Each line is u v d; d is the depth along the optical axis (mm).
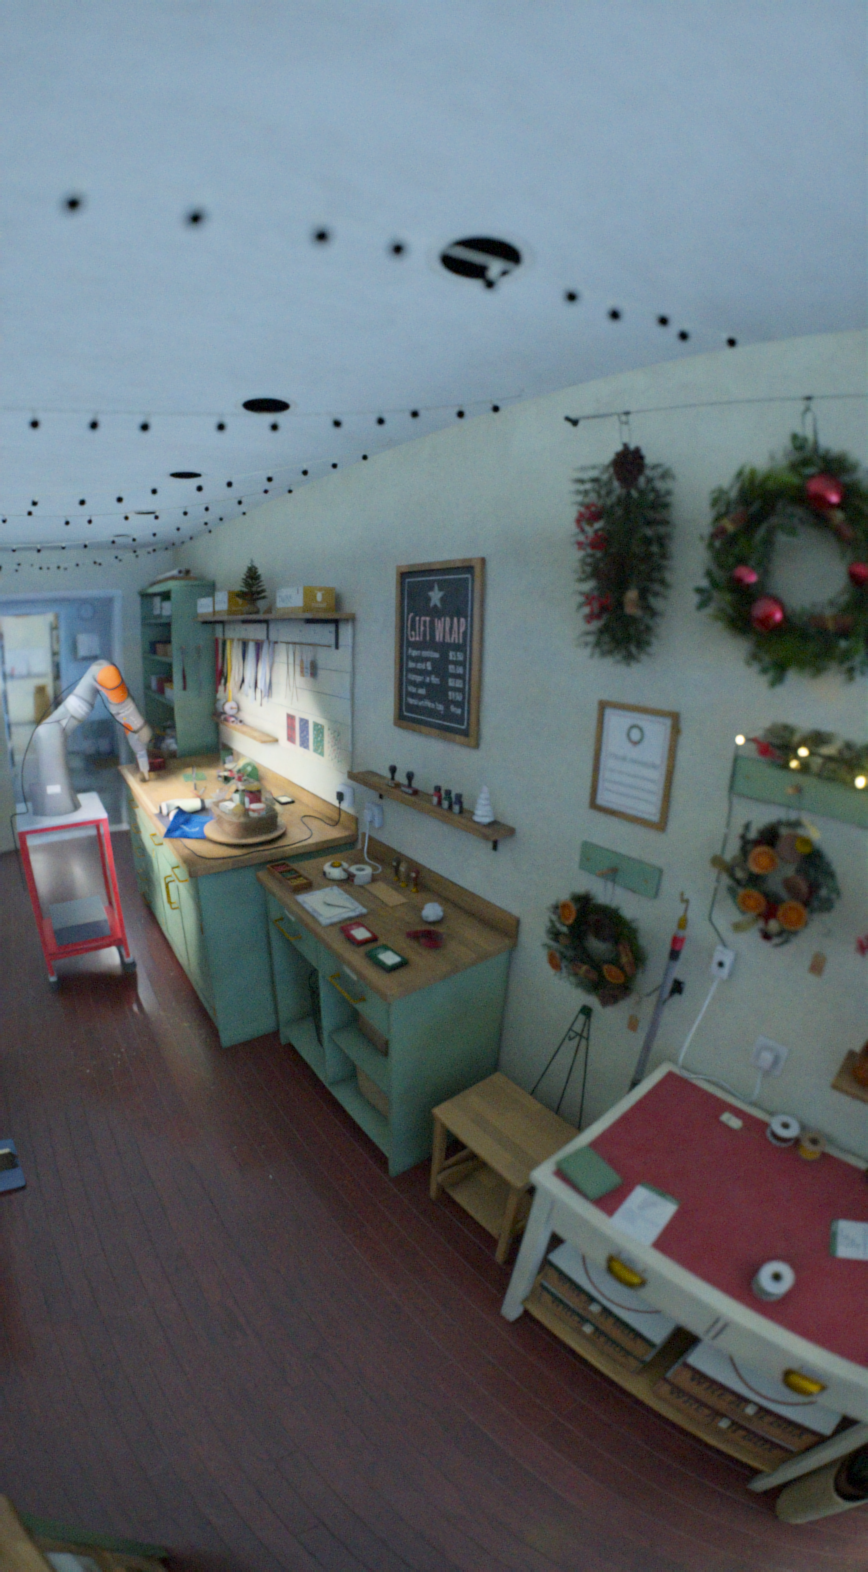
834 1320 493
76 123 343
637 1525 397
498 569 1611
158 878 2822
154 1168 1569
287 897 1940
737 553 952
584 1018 1526
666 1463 573
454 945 1668
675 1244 756
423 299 911
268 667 2994
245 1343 995
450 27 276
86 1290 1043
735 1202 820
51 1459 459
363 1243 1378
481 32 280
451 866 1954
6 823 4010
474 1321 1109
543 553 1469
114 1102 1839
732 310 793
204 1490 517
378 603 2125
